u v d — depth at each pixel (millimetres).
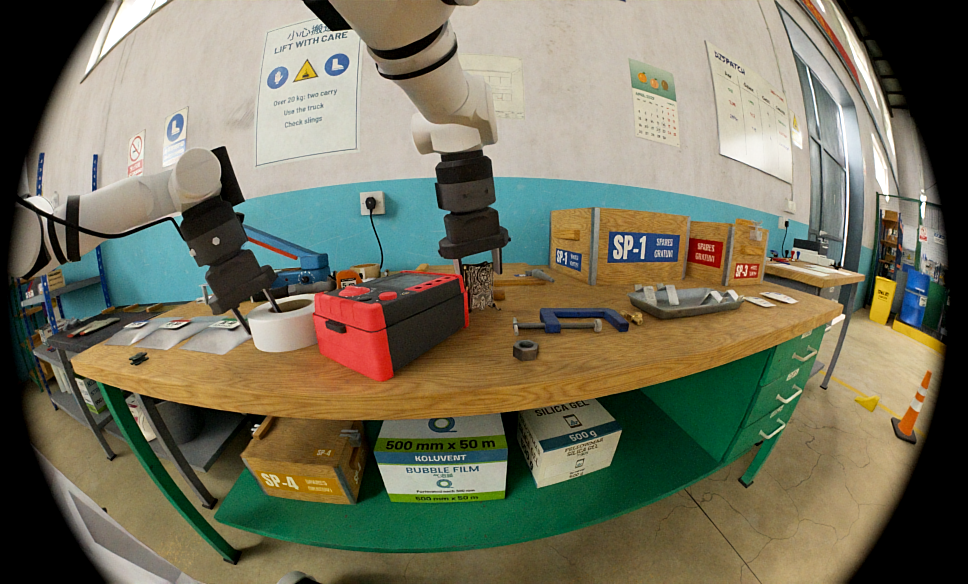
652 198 1083
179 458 547
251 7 598
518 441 959
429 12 121
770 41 845
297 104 803
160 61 539
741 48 875
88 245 115
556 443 735
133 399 722
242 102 751
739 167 1093
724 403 535
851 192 1659
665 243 718
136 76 505
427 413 276
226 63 671
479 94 260
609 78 914
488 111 276
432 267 941
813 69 1144
